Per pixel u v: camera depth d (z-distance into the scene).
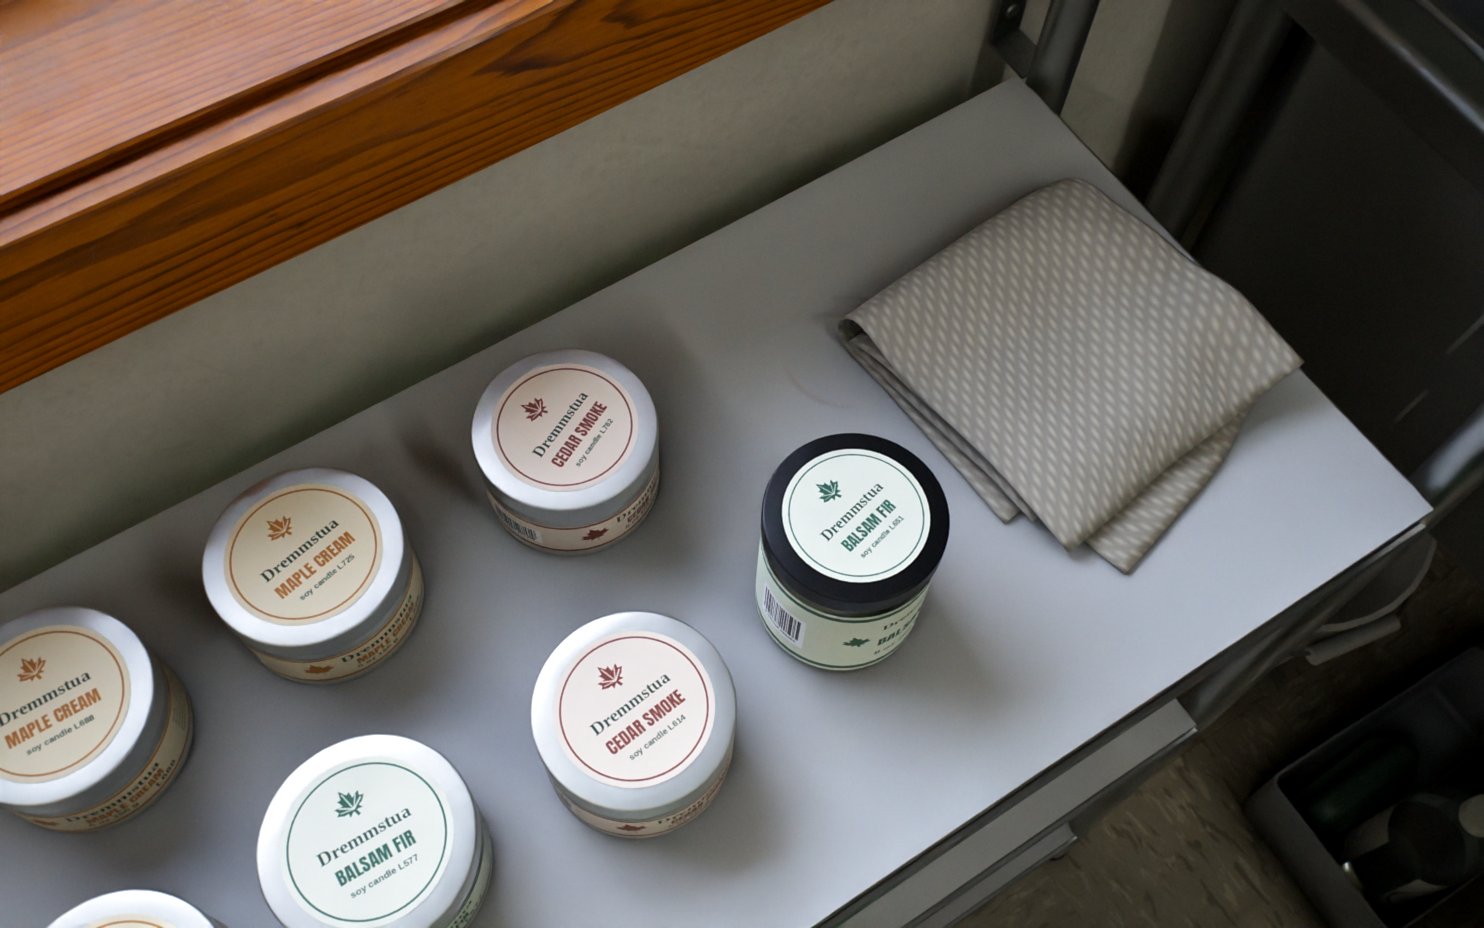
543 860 0.599
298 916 0.535
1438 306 0.887
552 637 0.643
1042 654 0.643
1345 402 1.006
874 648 0.611
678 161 0.740
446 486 0.677
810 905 0.592
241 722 0.624
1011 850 0.958
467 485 0.677
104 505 0.700
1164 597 0.657
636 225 0.765
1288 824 1.387
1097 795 1.003
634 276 0.733
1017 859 1.308
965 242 0.714
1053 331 0.702
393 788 0.556
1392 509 0.679
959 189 0.761
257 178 0.556
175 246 0.560
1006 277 0.707
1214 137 0.969
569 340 0.715
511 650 0.640
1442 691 1.522
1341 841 1.413
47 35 0.552
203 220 0.557
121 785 0.573
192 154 0.535
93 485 0.683
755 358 0.712
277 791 0.556
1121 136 1.032
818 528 0.568
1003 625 0.649
